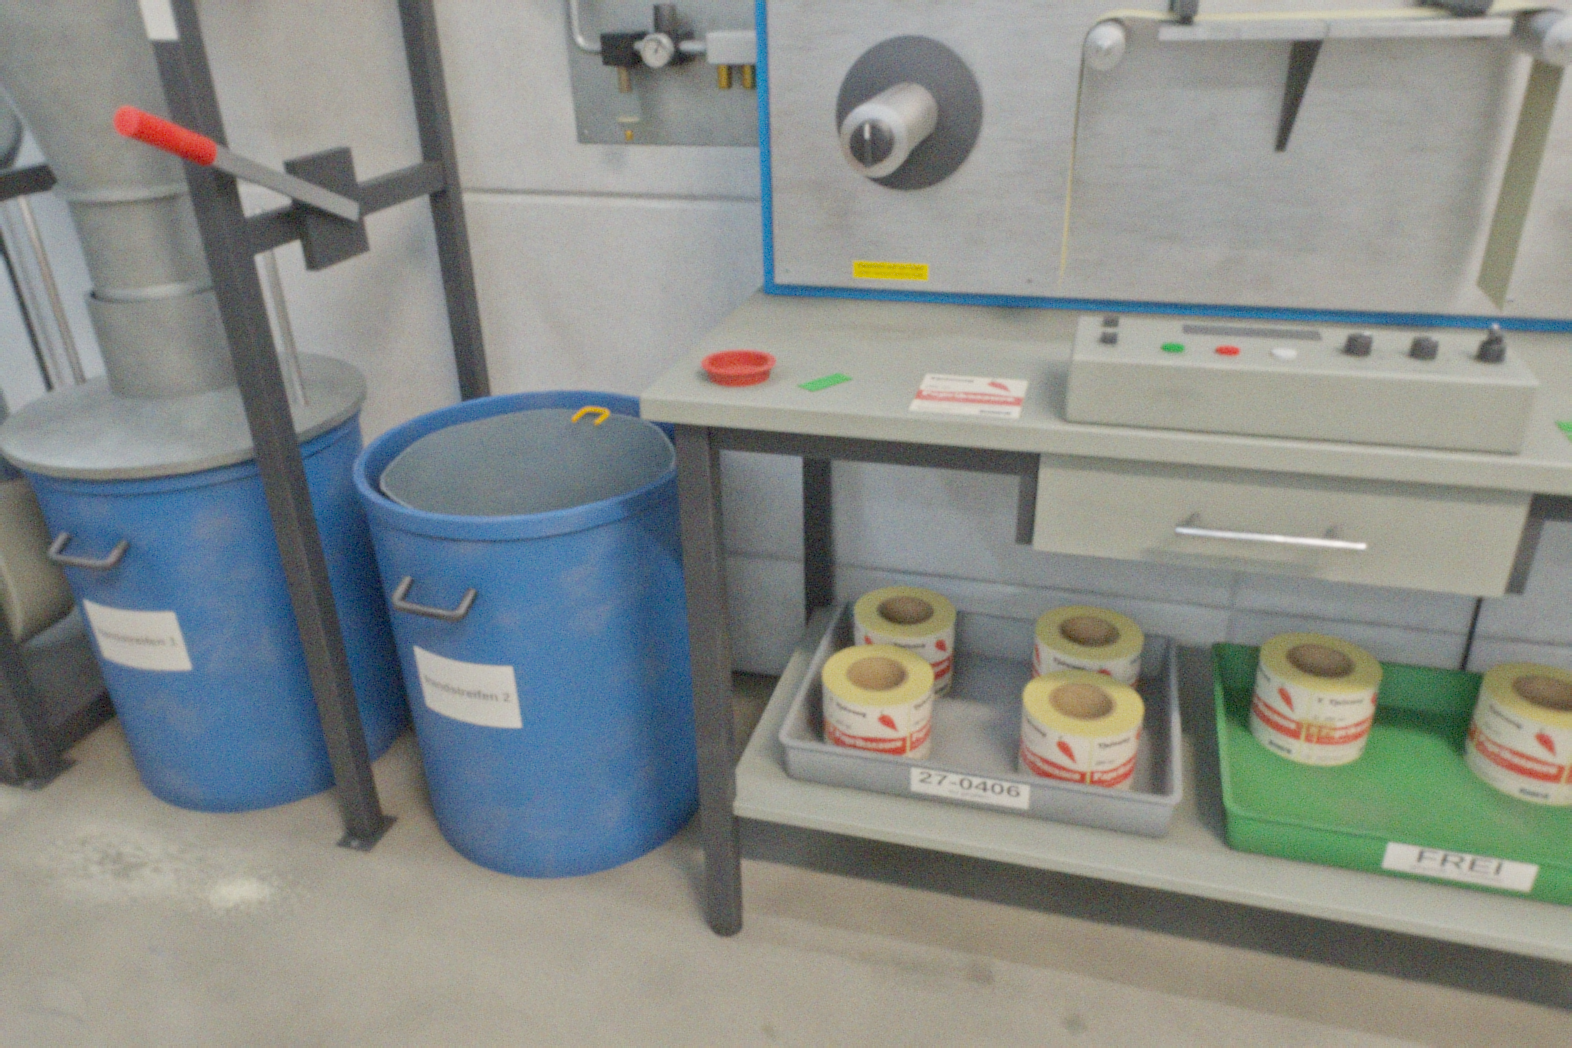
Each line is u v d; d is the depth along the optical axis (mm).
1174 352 1130
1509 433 1056
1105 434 1146
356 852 1804
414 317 2066
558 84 1810
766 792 1565
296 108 1950
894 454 1250
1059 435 1159
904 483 1948
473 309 1951
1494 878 1358
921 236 1508
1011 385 1261
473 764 1663
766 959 1593
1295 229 1386
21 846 1841
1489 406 1050
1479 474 1068
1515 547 1108
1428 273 1368
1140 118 1378
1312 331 1176
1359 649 1620
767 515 2047
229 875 1768
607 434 1857
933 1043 1467
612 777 1684
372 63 1879
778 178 1526
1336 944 1595
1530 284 1346
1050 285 1491
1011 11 1366
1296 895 1377
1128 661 1625
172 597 1707
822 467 1875
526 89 1828
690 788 1827
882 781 1541
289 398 1761
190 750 1838
